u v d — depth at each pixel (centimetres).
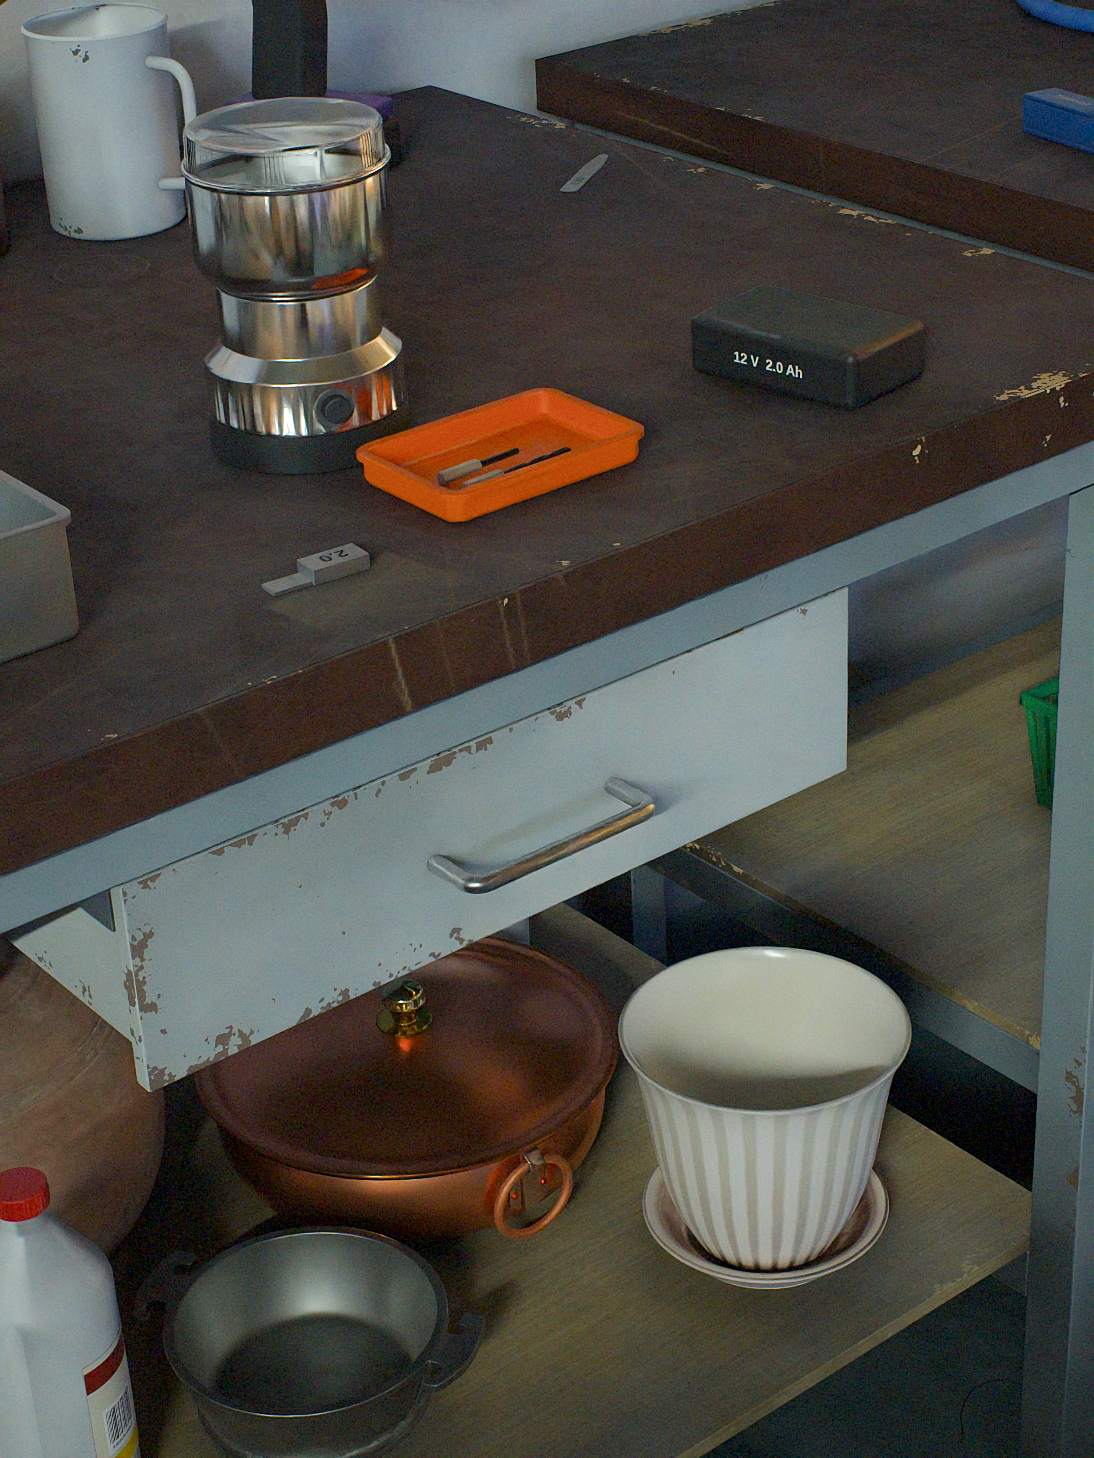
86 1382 153.0
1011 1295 204.8
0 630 115.6
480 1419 166.7
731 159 191.9
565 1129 181.4
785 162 187.5
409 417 138.2
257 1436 161.0
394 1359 170.6
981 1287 205.8
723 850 226.4
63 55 164.1
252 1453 163.8
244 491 132.6
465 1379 170.0
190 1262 171.8
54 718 111.9
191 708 112.1
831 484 132.0
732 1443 192.0
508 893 130.8
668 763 134.9
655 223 168.2
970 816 229.6
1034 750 227.8
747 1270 176.9
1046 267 157.5
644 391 142.4
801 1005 181.1
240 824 118.2
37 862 111.9
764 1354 170.8
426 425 134.5
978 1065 231.4
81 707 112.7
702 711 135.1
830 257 160.8
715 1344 171.9
